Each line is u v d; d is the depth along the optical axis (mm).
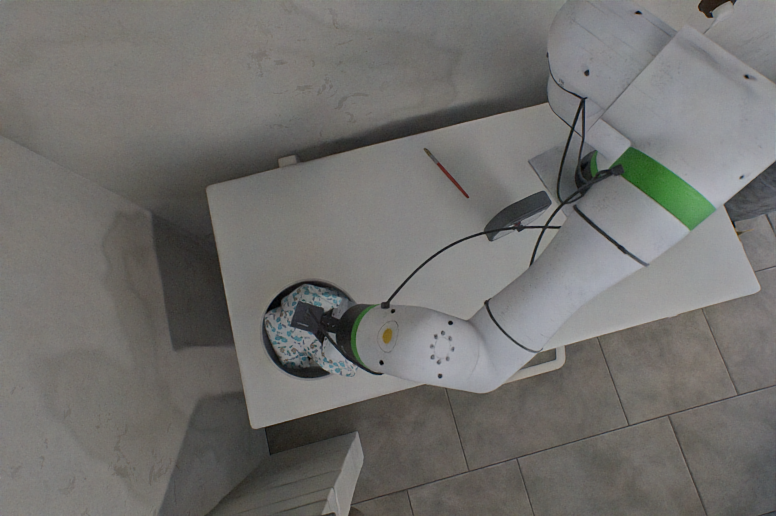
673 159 456
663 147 465
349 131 1131
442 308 985
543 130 1074
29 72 683
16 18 591
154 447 1009
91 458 814
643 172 474
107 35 653
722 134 433
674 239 488
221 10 661
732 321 1826
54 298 827
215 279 1652
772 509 1677
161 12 638
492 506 1685
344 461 1306
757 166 444
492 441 1734
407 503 1689
